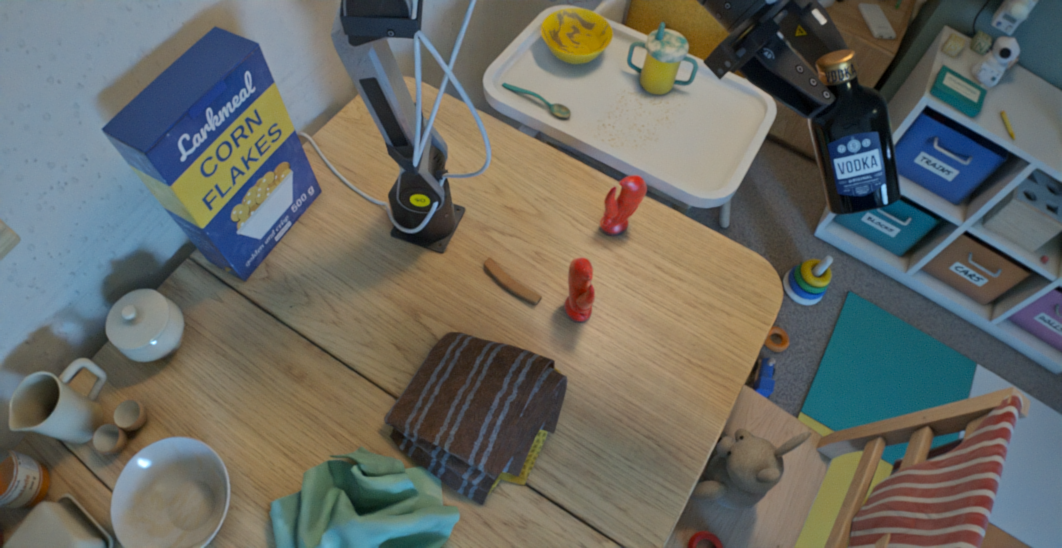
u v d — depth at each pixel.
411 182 0.727
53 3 0.519
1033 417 1.562
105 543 0.656
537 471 0.732
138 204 0.753
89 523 0.666
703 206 0.919
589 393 0.781
